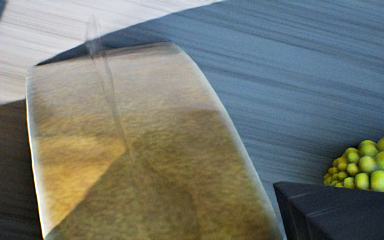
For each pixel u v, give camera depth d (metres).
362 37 0.234
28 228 0.229
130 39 0.222
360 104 0.238
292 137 0.236
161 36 0.224
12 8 0.215
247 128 0.234
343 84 0.236
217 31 0.226
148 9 0.221
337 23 0.231
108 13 0.220
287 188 0.120
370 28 0.233
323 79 0.234
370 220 0.091
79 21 0.219
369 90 0.237
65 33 0.219
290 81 0.233
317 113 0.236
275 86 0.232
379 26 0.234
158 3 0.222
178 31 0.224
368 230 0.087
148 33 0.223
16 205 0.227
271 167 0.237
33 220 0.229
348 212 0.097
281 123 0.235
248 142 0.234
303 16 0.229
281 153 0.237
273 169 0.238
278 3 0.227
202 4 0.224
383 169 0.213
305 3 0.229
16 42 0.217
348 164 0.219
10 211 0.227
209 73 0.228
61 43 0.220
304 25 0.230
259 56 0.230
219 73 0.229
